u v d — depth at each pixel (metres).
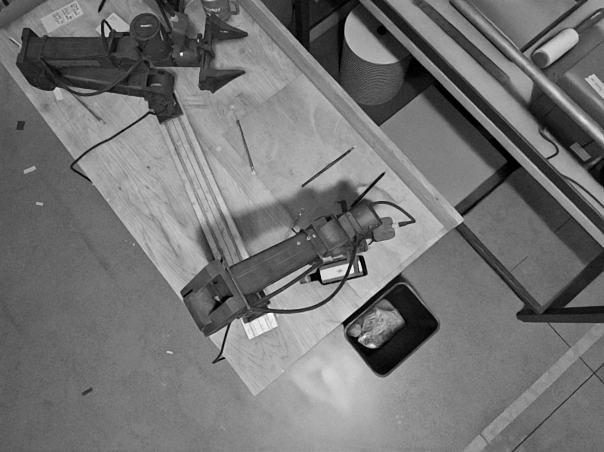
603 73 0.930
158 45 0.859
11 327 1.893
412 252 1.123
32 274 1.939
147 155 1.192
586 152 1.023
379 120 1.825
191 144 1.160
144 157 1.190
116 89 1.036
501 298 1.885
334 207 1.150
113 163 1.188
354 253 0.814
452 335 1.857
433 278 1.907
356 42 1.566
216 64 1.244
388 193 1.156
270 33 1.231
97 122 1.214
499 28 1.085
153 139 1.201
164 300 1.907
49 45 0.920
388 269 1.115
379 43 1.563
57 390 1.837
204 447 1.783
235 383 1.832
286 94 1.218
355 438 1.781
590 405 1.792
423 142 1.773
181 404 1.818
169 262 1.131
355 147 1.177
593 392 1.802
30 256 1.956
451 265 1.918
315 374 1.834
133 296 1.912
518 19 1.089
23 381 1.847
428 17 1.151
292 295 1.108
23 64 0.920
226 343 1.087
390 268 1.115
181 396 1.825
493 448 1.765
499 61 1.122
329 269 1.083
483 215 1.683
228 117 1.211
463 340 1.852
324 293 1.108
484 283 1.899
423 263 1.921
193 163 1.142
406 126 1.788
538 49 1.083
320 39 1.907
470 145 1.767
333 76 1.870
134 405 1.820
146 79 1.032
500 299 1.884
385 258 1.121
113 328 1.886
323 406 1.808
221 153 1.189
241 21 1.271
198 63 0.905
